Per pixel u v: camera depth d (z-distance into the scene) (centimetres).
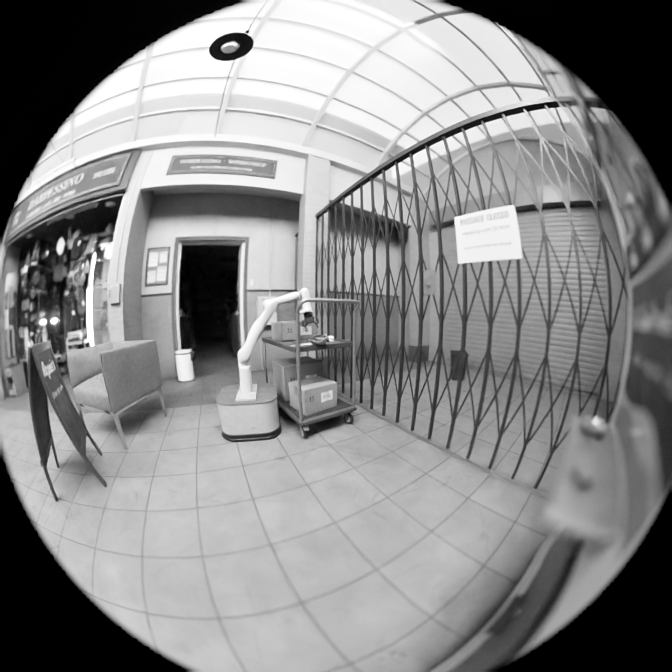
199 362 384.1
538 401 78.1
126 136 86.0
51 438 38.1
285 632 23.6
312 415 157.3
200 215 253.8
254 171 219.7
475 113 158.2
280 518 78.9
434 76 109.3
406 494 95.2
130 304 189.5
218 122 152.4
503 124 154.0
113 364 96.1
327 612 34.1
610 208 83.6
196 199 243.5
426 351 417.1
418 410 198.7
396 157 134.5
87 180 78.1
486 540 55.2
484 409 186.9
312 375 192.5
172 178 166.0
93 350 108.2
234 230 287.6
